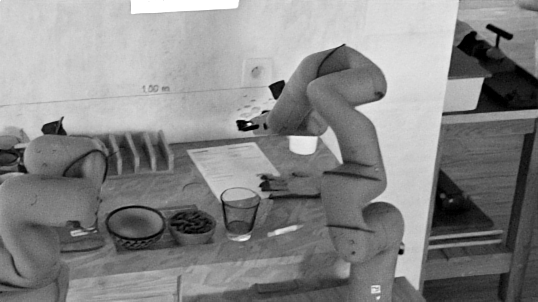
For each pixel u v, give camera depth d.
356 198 2.030
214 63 2.790
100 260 2.314
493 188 4.346
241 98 2.853
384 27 2.864
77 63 2.698
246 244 2.390
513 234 3.504
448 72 3.151
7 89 2.683
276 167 2.742
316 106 2.116
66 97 2.730
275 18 2.777
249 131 2.902
